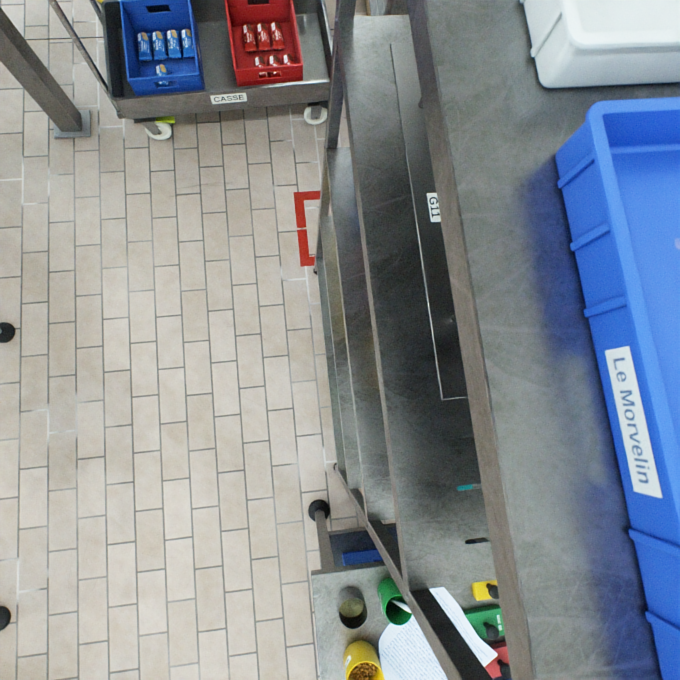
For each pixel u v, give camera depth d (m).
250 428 1.911
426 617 0.496
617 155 0.300
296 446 1.910
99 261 1.995
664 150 0.303
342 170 1.055
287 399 1.942
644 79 0.309
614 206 0.248
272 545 1.835
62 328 1.933
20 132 2.077
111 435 1.870
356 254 1.021
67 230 2.010
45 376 1.894
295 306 2.016
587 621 0.252
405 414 0.605
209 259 2.029
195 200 2.074
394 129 0.679
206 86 1.947
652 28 0.320
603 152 0.254
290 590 1.810
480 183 0.295
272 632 1.779
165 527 1.821
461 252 0.294
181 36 1.923
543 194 0.297
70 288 1.966
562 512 0.261
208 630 1.766
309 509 1.856
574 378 0.276
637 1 0.323
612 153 0.300
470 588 1.006
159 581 1.785
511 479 0.263
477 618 0.976
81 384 1.898
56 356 1.911
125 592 1.770
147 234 2.031
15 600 1.741
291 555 1.833
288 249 2.061
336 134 1.014
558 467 0.266
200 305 1.990
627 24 0.319
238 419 1.914
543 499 0.262
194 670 1.738
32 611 1.738
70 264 1.984
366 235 0.647
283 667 1.760
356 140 0.672
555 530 0.259
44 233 2.001
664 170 0.300
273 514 1.856
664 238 0.291
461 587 1.005
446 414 0.609
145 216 2.045
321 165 2.146
